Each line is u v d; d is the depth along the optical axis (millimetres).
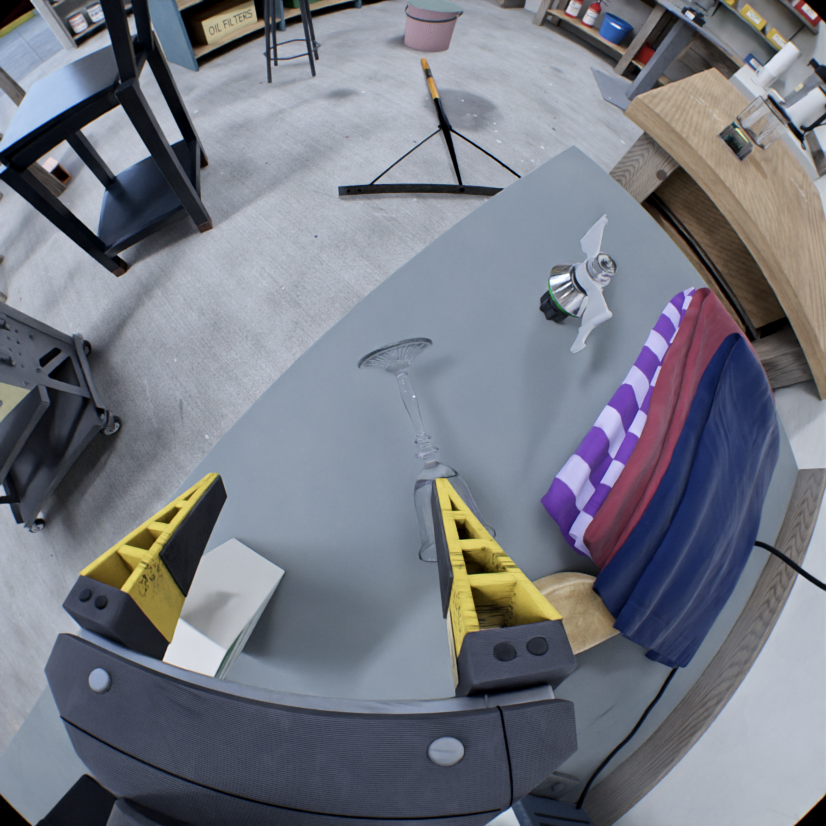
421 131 1225
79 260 974
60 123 331
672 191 456
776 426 256
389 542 239
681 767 168
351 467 243
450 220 1169
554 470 259
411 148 1203
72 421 798
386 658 226
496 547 88
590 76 1543
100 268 986
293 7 1196
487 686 53
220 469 231
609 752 227
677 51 939
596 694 238
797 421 378
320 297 1076
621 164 438
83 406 812
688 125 303
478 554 89
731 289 497
